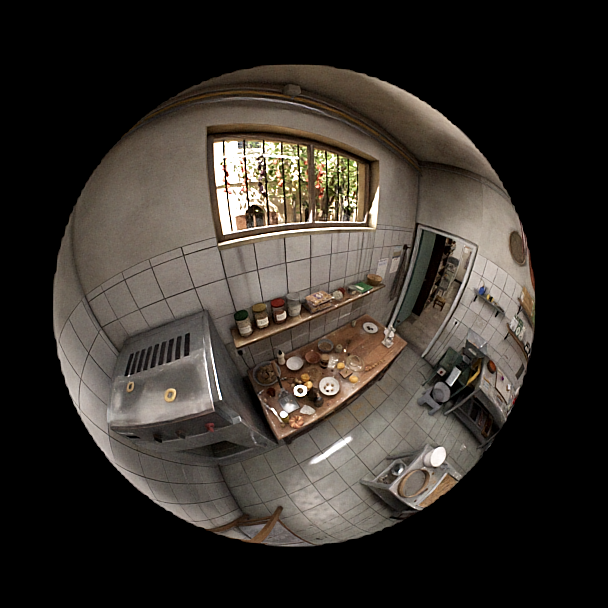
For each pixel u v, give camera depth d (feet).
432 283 8.263
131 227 1.353
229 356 3.548
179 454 1.476
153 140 0.673
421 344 7.686
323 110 1.502
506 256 1.553
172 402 1.213
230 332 3.402
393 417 4.648
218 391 1.425
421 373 6.064
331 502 2.148
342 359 4.508
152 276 1.952
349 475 3.037
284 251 3.098
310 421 3.022
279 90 0.862
